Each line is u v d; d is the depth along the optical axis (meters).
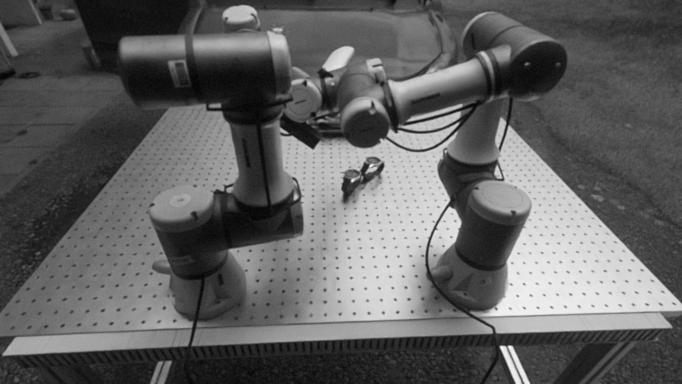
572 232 0.774
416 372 1.315
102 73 3.751
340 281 0.652
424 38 1.852
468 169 0.600
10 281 1.602
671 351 1.412
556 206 0.846
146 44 0.352
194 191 0.525
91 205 0.807
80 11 2.545
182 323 0.577
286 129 0.678
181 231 0.484
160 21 2.312
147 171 0.921
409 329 0.581
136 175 0.906
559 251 0.727
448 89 0.430
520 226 0.522
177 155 0.988
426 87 0.432
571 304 0.625
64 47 4.442
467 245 0.571
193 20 1.909
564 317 0.607
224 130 1.114
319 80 0.526
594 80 3.802
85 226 0.752
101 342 0.551
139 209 0.800
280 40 0.384
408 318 0.594
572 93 3.549
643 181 2.323
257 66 0.375
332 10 1.947
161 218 0.477
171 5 2.221
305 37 1.740
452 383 1.287
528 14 6.445
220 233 0.510
